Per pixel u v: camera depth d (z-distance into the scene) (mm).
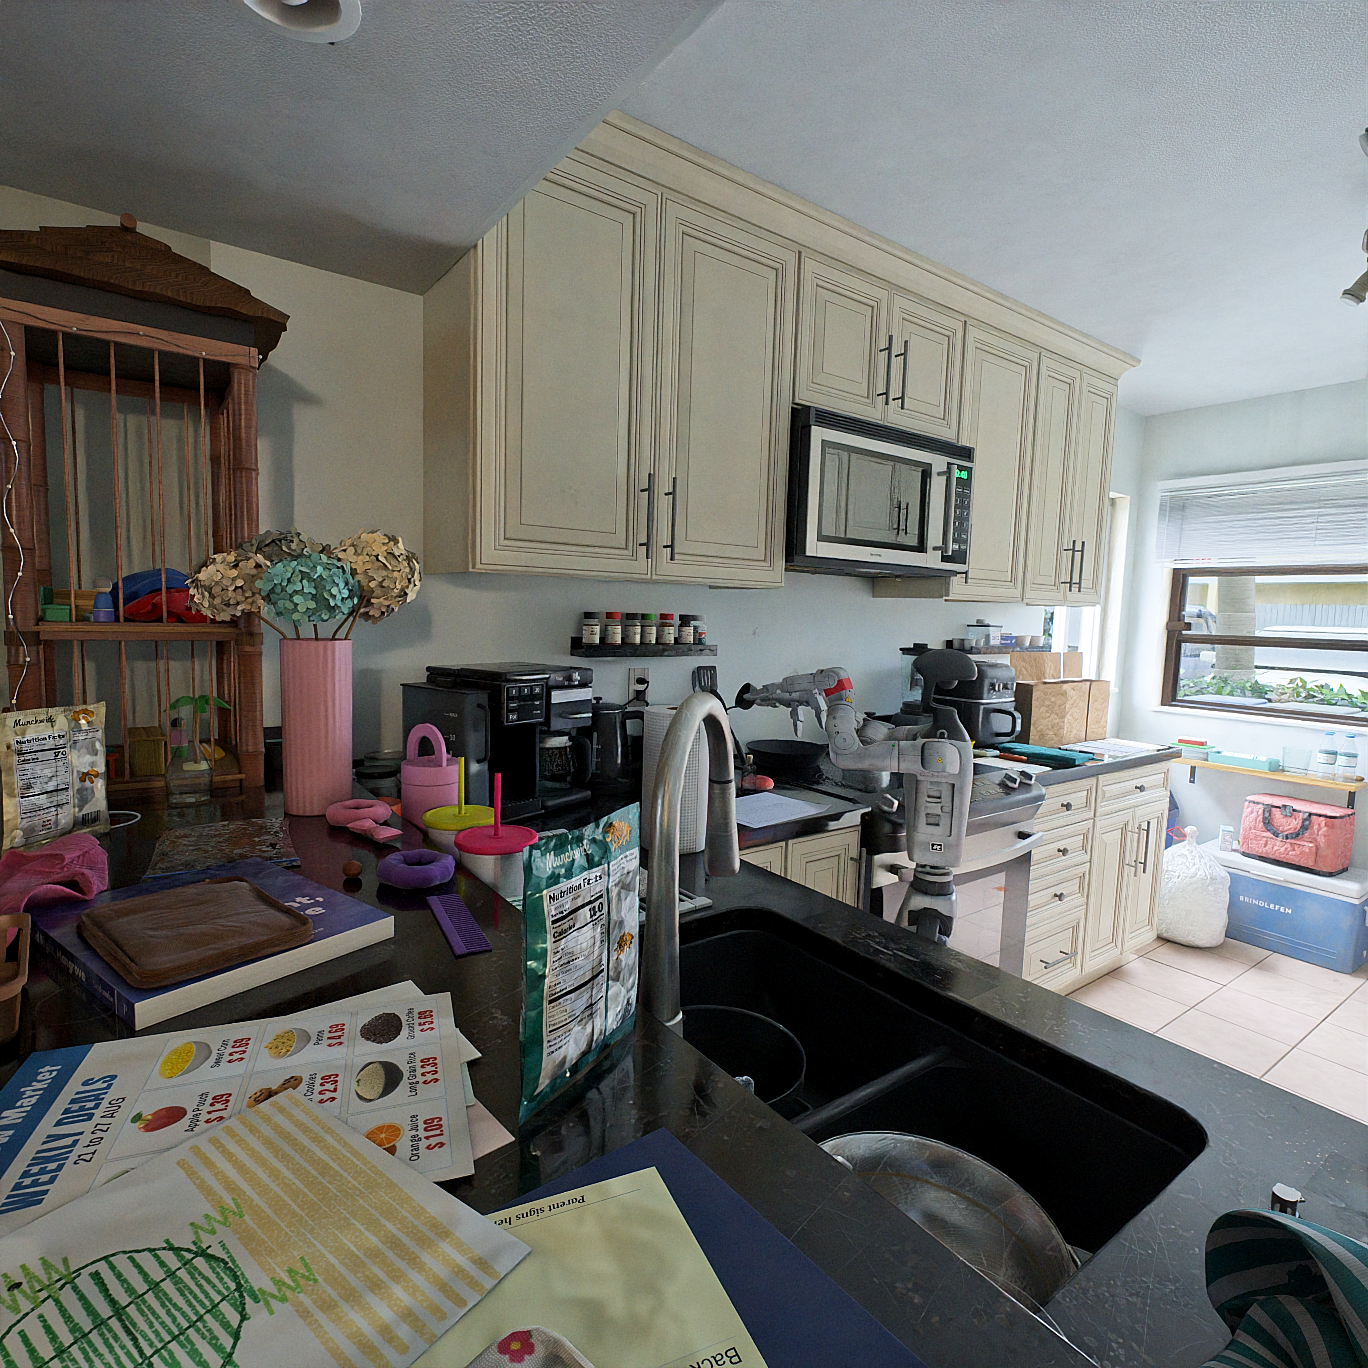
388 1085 506
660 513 1888
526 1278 363
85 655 1516
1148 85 1544
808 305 2109
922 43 1450
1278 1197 609
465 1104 491
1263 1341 421
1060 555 3012
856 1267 381
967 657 1705
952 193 1959
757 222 1990
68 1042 550
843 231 2115
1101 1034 895
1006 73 1523
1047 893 2549
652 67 1031
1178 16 1367
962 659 1694
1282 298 2520
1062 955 2649
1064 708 2959
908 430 2405
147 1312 340
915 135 1728
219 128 1195
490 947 719
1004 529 2769
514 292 1627
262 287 1633
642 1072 536
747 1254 382
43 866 818
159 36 1002
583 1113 490
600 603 2190
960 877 2173
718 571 2012
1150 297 2543
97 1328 332
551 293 1671
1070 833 2601
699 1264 374
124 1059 529
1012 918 2361
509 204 1395
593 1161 443
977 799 2144
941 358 2470
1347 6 1334
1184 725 3895
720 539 2009
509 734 1807
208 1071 517
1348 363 3112
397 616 1862
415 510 1863
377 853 983
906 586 2744
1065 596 3058
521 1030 479
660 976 653
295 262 1664
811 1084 1154
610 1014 539
